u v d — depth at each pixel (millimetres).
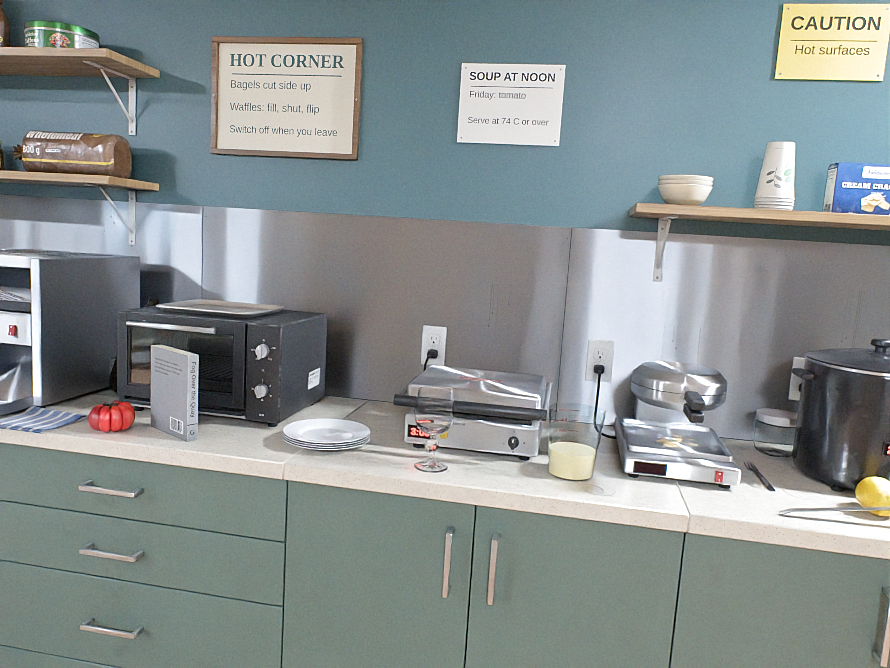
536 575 1411
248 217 2066
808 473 1559
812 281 1796
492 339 1973
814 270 1792
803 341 1818
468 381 1652
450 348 1999
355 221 2006
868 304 1778
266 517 1511
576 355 1934
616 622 1392
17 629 1674
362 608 1494
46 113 2152
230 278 2101
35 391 1716
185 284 2132
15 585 1659
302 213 2033
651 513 1328
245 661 1565
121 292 1984
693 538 1343
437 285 1984
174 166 2094
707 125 1801
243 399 1691
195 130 2067
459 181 1939
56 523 1616
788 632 1330
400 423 1826
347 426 1670
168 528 1561
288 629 1534
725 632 1353
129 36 2070
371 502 1460
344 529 1479
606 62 1828
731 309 1842
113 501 1579
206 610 1568
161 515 1560
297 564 1511
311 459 1494
